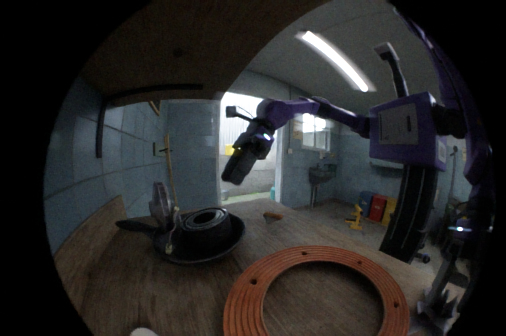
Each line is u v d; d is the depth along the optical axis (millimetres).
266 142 271
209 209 303
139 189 473
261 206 497
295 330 100
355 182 2775
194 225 231
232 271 195
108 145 191
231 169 307
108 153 198
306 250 225
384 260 190
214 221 245
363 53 680
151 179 684
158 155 807
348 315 106
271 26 91
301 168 2450
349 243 267
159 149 830
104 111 120
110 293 62
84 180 96
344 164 2960
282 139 2065
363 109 2203
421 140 207
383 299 97
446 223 840
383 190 2201
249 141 253
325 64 1136
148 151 612
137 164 451
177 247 228
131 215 356
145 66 103
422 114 172
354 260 187
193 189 1529
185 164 1403
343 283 163
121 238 197
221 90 315
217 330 93
